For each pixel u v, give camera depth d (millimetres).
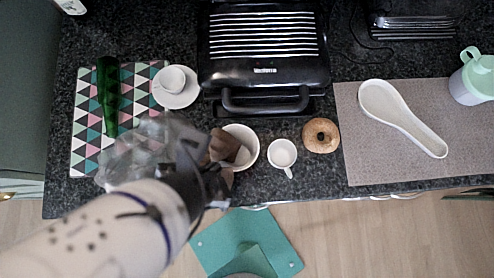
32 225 1475
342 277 1431
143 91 690
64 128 669
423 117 681
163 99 672
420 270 1438
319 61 594
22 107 634
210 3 638
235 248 1449
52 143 660
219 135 540
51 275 169
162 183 307
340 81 703
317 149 642
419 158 656
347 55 721
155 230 253
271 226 1476
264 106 590
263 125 675
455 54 726
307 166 652
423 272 1435
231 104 591
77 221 215
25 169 631
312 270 1438
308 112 681
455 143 666
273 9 622
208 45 602
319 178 646
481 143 666
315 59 594
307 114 679
